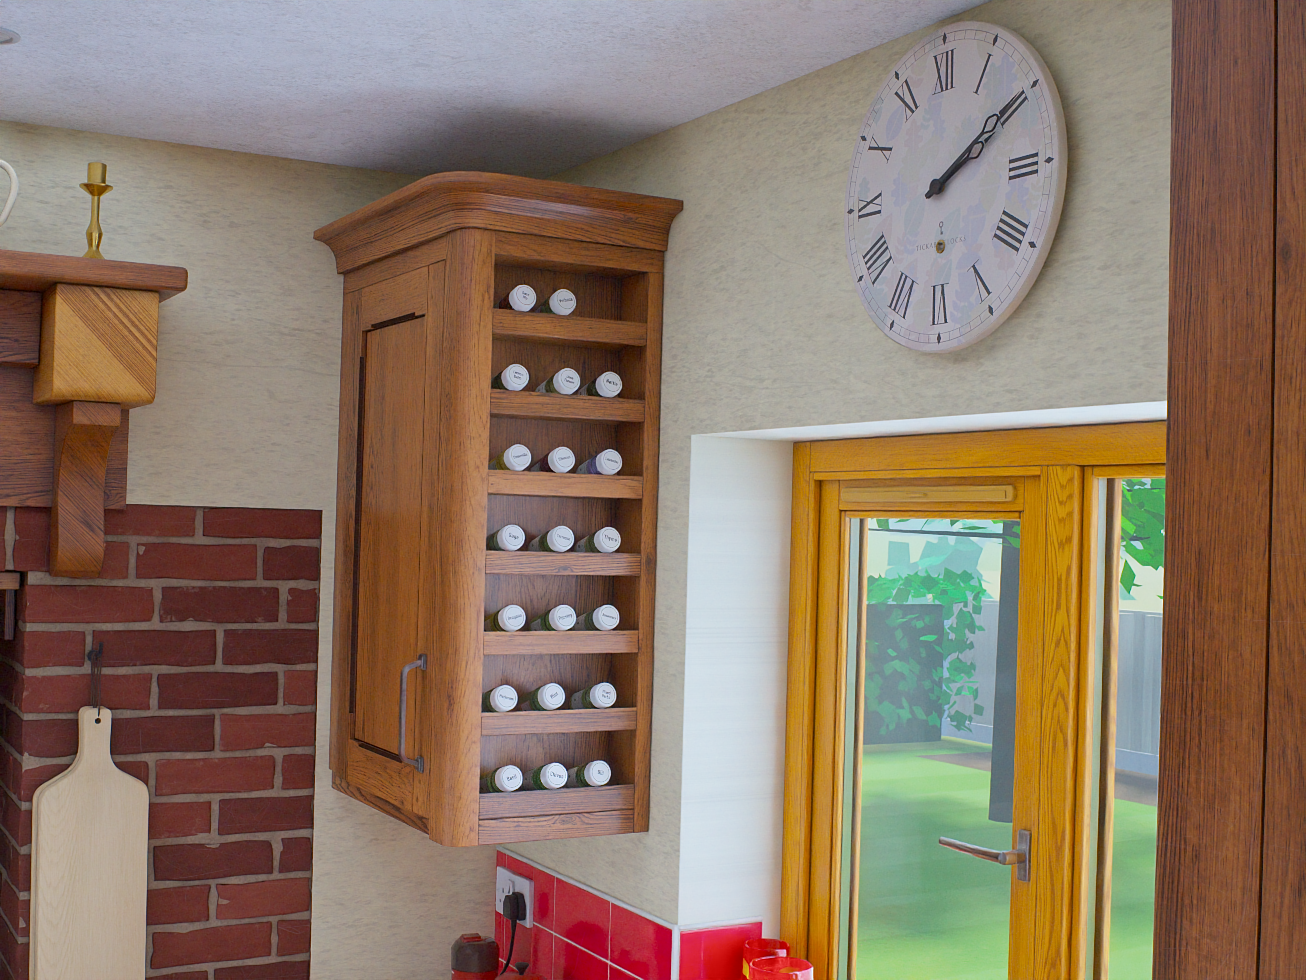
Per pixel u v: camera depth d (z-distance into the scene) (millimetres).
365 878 2913
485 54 2185
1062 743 2024
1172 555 1188
